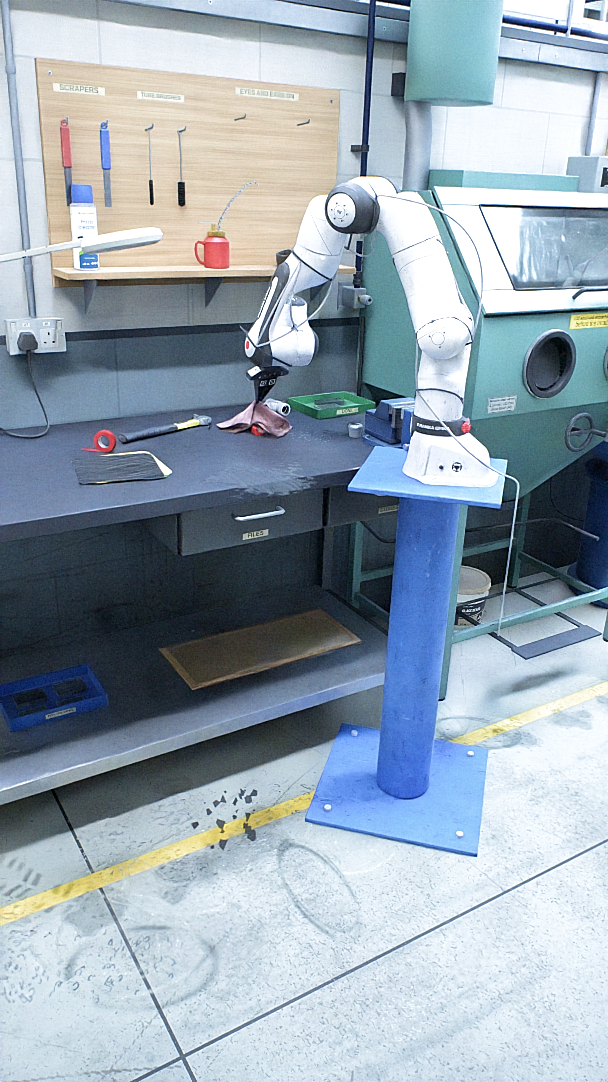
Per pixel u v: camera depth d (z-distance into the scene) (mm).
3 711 2212
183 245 2366
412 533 2014
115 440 2137
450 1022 1703
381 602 3294
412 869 2083
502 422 2469
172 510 1869
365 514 2205
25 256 2033
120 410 2463
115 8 2092
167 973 1785
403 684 2170
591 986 1793
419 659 2133
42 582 2524
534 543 3653
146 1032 1659
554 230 3055
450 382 1890
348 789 2330
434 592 2064
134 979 1768
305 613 2823
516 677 2927
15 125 2046
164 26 2164
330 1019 1700
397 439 2252
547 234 3044
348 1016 1707
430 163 2717
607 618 3161
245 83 2299
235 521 2002
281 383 2714
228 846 2132
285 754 2485
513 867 2101
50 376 2323
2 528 1682
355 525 3009
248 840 2154
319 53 2401
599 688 2880
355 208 1767
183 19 2182
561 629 3263
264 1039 1655
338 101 2456
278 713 2341
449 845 2145
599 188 2688
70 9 2042
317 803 2272
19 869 2036
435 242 1799
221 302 2510
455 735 2602
